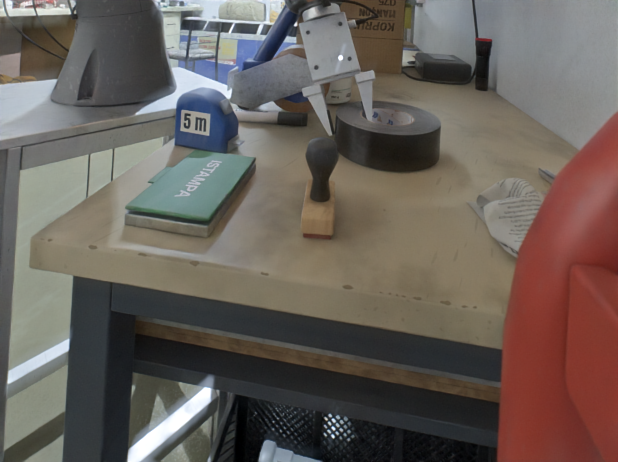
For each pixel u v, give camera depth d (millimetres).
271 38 589
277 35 588
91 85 692
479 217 314
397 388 295
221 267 242
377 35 962
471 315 219
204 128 417
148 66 736
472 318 219
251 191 337
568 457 82
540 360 86
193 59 3308
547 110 584
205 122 416
